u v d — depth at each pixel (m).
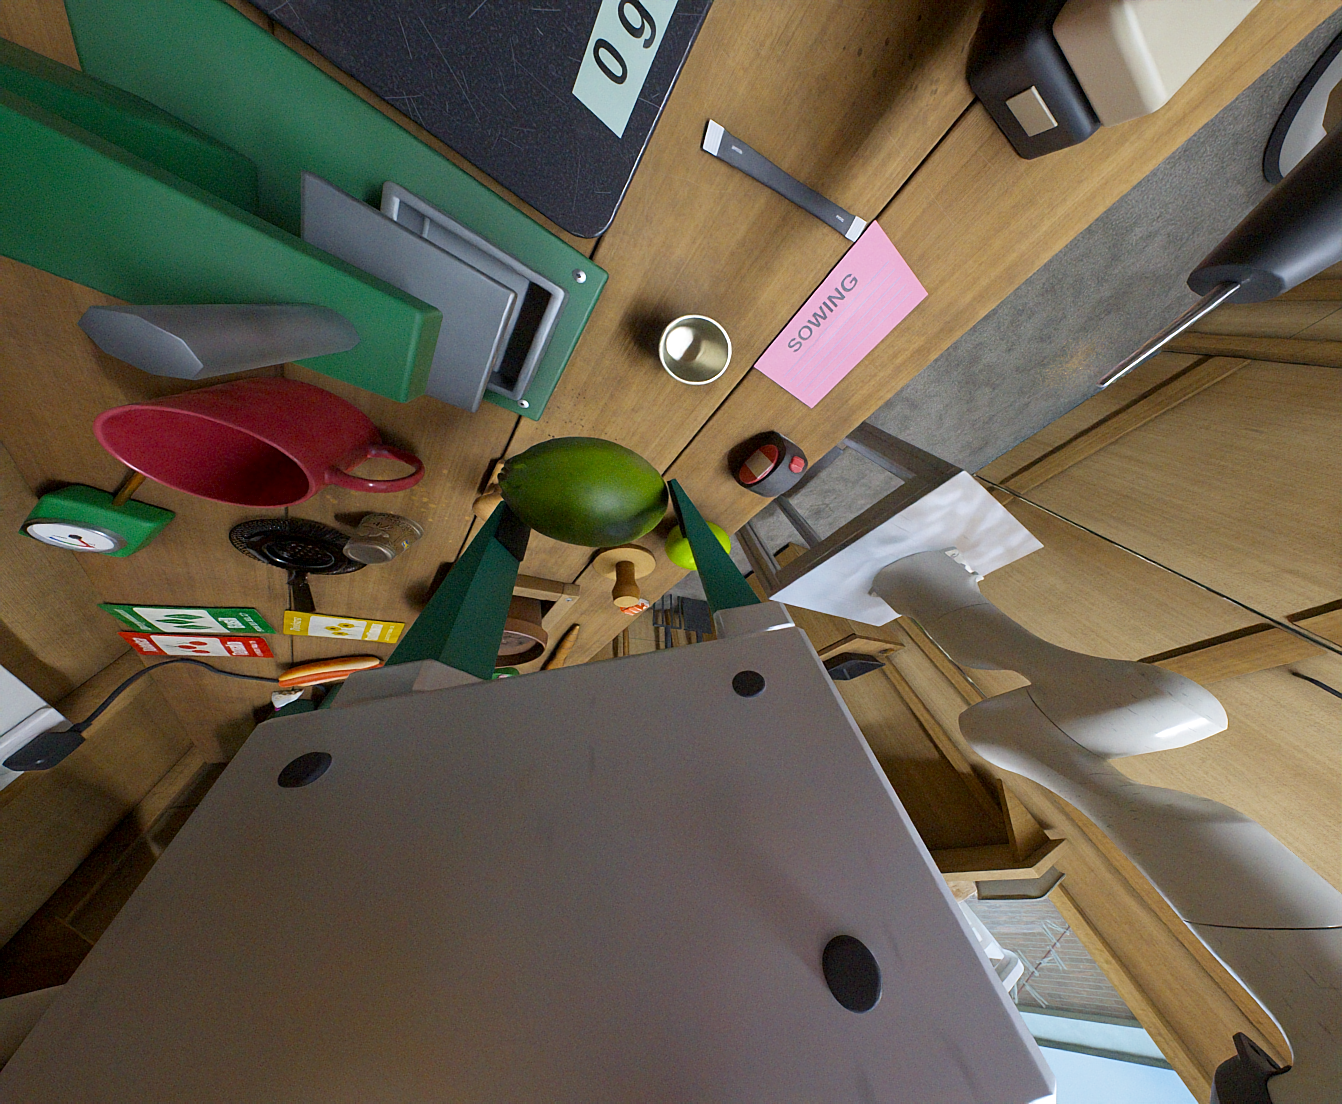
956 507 0.515
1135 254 0.985
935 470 0.493
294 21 0.139
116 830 0.663
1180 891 0.288
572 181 0.185
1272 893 0.260
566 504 0.129
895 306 0.274
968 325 0.298
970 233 0.246
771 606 0.094
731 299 0.253
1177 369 1.180
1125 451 1.199
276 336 0.080
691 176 0.201
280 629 0.456
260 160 0.166
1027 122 0.193
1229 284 0.111
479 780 0.054
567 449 0.129
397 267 0.130
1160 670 0.367
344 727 0.061
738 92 0.181
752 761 0.054
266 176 0.169
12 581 0.331
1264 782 0.787
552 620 0.509
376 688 0.080
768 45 0.171
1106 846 0.891
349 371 0.113
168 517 0.299
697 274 0.238
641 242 0.220
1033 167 0.224
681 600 2.058
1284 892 0.259
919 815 1.238
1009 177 0.226
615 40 0.154
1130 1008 0.782
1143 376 1.243
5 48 0.107
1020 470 1.430
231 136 0.159
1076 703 0.386
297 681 0.507
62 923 0.545
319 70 0.151
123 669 0.479
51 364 0.216
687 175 0.200
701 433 0.336
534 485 0.126
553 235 0.204
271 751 0.059
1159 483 1.105
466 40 0.148
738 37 0.168
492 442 0.306
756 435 0.348
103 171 0.076
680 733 0.058
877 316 0.277
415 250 0.127
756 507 0.431
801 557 0.619
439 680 0.086
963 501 0.506
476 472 0.326
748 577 1.904
